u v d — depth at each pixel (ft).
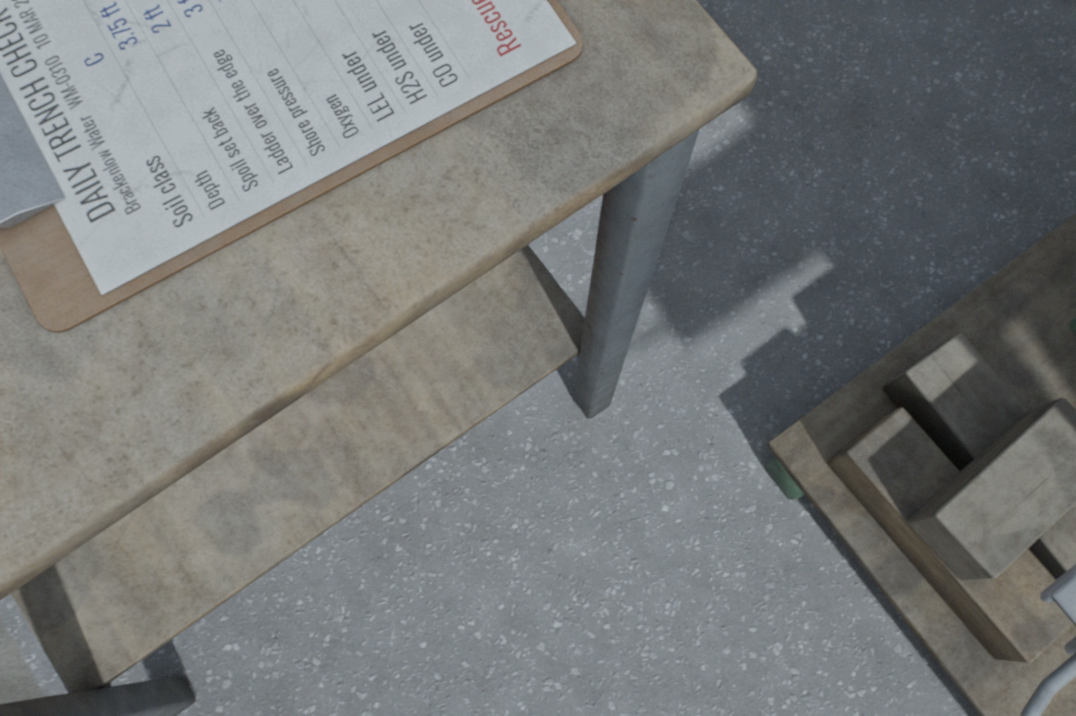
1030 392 4.199
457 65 1.772
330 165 1.723
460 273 1.696
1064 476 3.526
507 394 3.692
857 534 4.051
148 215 1.699
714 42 1.800
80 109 1.748
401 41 1.783
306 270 1.690
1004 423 3.869
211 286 1.683
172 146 1.731
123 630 3.481
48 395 1.636
